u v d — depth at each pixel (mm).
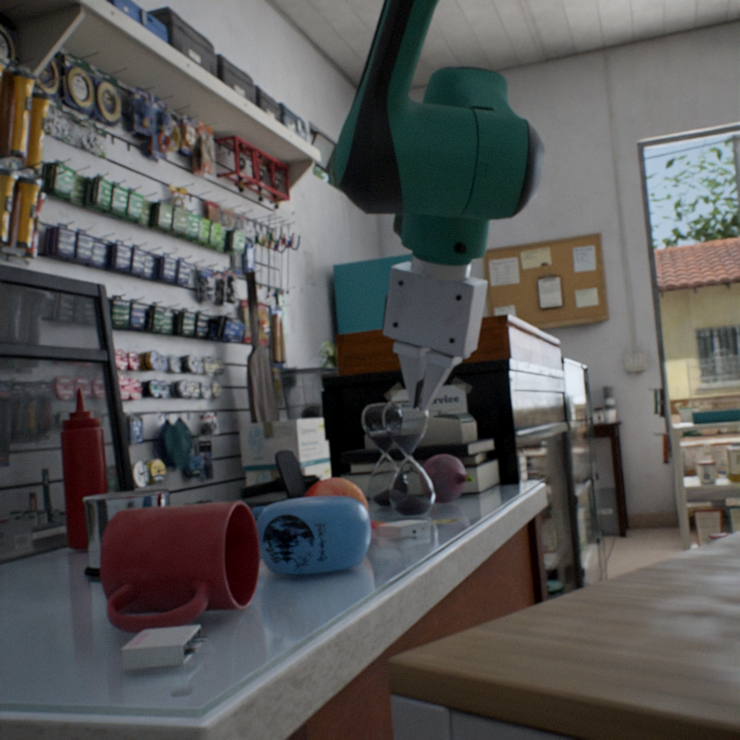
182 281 3658
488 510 1217
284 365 4714
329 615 632
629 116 6060
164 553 625
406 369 937
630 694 306
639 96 6041
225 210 4133
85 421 1119
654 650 357
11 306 1446
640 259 6016
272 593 735
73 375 1566
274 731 484
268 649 549
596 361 6097
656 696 302
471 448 1454
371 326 5361
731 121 5844
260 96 4119
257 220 4443
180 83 3544
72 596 802
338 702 619
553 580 2463
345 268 5425
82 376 1589
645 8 5551
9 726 453
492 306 6334
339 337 1791
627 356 5999
